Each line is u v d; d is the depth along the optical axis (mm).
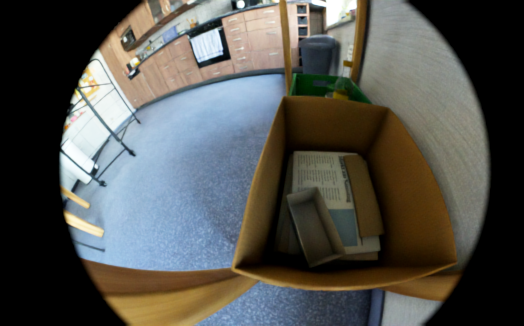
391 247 198
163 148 815
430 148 169
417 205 155
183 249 391
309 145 424
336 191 307
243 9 827
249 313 259
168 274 67
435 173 155
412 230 154
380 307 181
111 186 659
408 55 170
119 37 790
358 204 267
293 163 374
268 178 227
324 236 248
